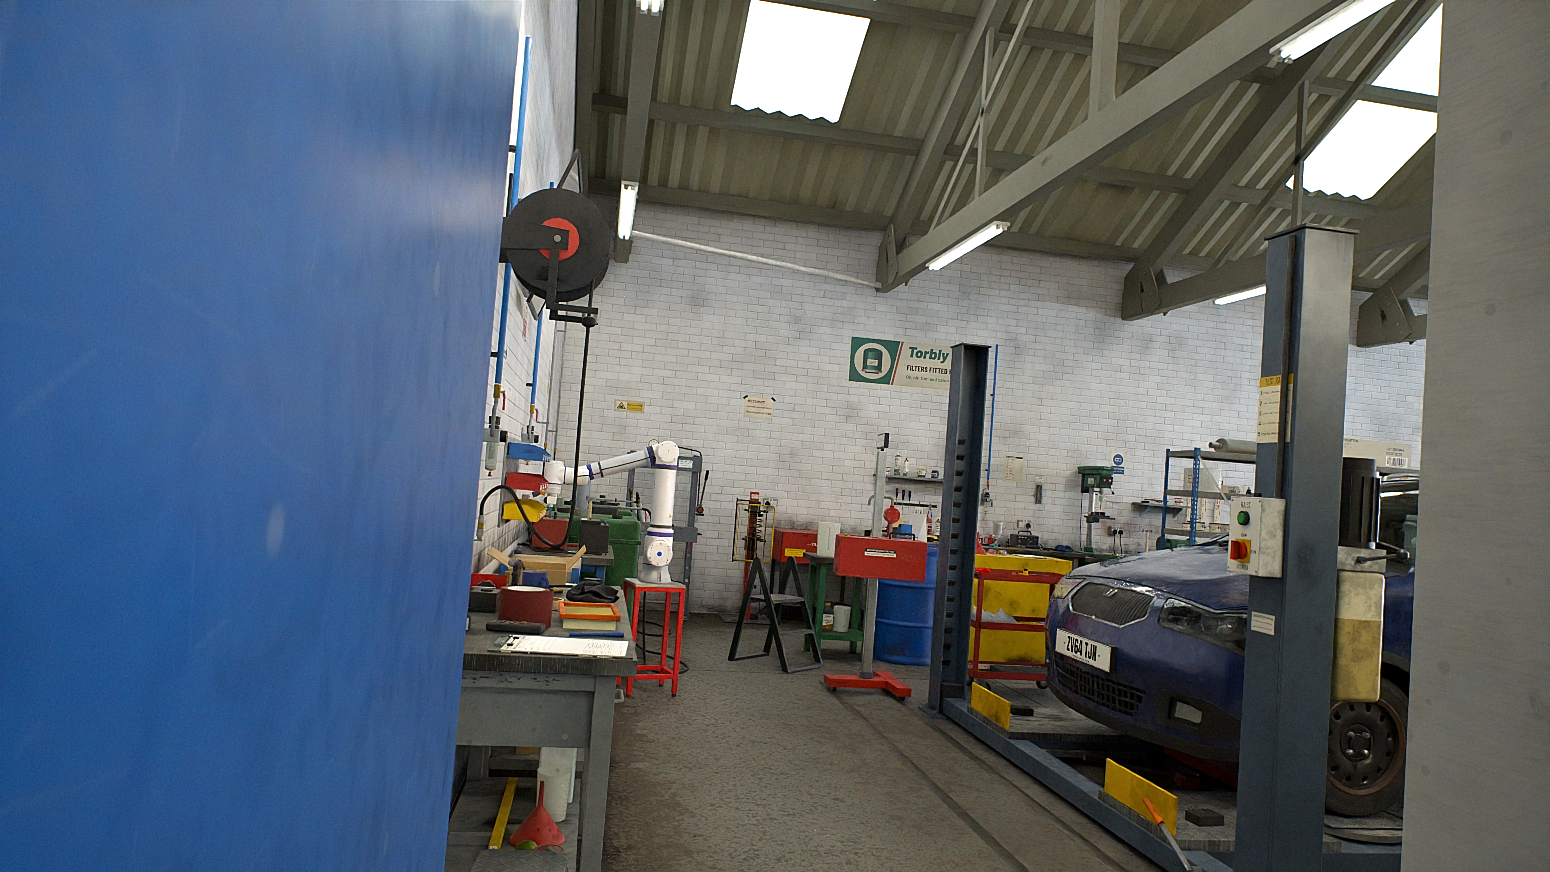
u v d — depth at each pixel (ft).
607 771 7.813
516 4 1.692
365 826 0.952
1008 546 32.711
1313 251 10.275
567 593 10.824
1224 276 29.371
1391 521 18.729
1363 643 10.301
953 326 33.914
